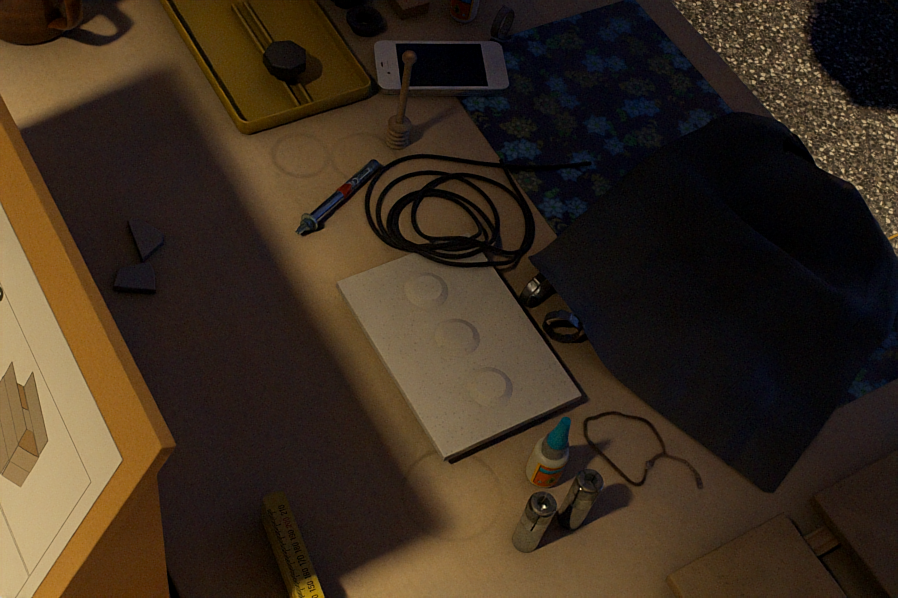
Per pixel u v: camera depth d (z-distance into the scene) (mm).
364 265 1019
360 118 1112
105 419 596
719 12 2509
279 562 851
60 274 620
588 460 946
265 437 915
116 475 591
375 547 879
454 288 995
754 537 903
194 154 1058
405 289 987
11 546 665
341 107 1116
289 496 891
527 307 1020
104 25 1129
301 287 997
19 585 661
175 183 1037
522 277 1037
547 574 887
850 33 2535
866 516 928
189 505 876
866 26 2556
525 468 934
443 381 943
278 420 925
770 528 910
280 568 850
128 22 1135
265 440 914
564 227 1074
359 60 1153
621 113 1165
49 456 634
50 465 633
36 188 638
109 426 594
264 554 863
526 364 964
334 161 1078
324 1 1191
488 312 987
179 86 1100
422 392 935
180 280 983
